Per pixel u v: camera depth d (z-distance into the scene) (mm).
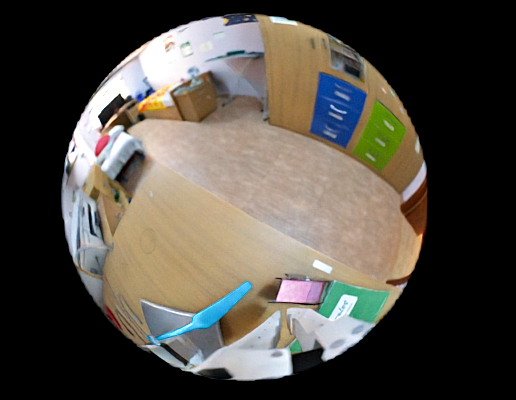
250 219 221
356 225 831
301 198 1007
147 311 143
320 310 129
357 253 735
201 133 1557
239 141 1375
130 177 1473
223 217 229
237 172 1195
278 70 785
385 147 677
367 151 890
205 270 193
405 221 657
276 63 722
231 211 232
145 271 197
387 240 682
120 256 215
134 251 219
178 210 247
